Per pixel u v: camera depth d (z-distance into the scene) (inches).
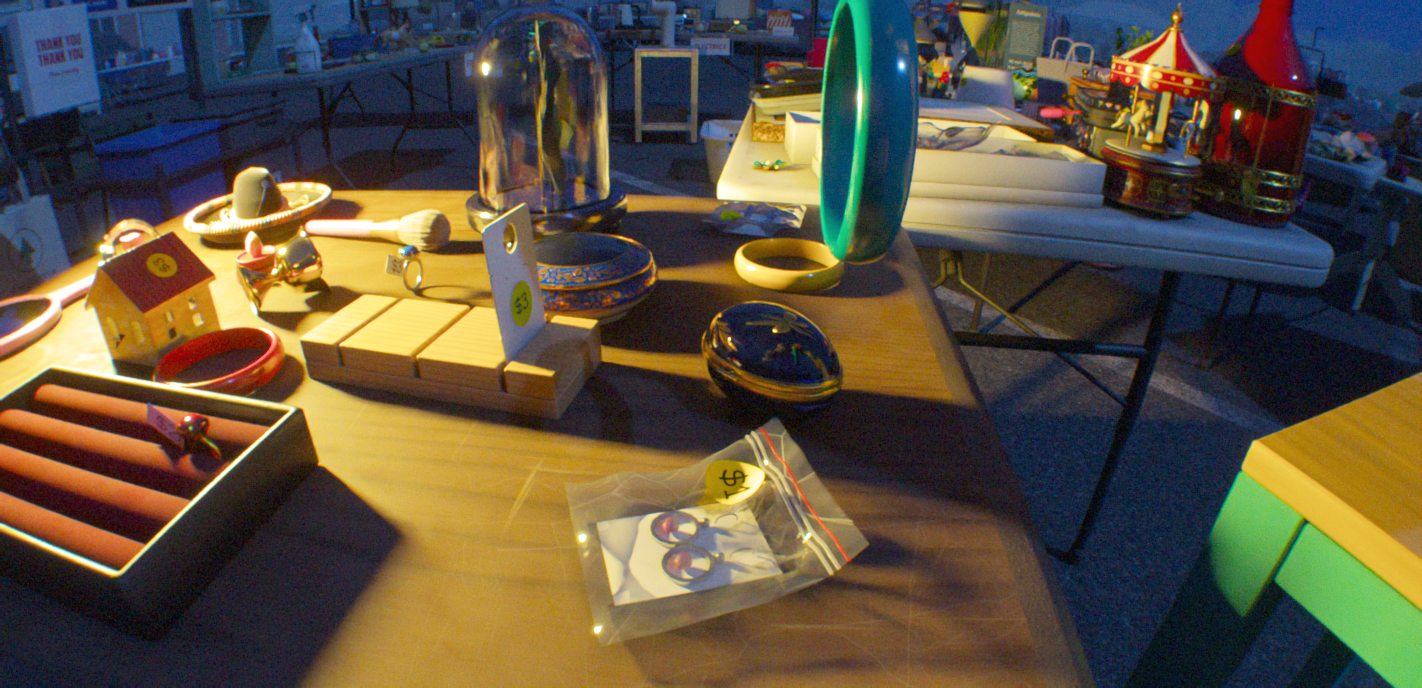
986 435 12.28
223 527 8.44
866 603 8.73
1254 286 105.21
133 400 10.76
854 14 6.05
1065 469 58.80
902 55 5.74
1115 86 36.43
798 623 8.42
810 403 11.58
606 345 15.06
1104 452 61.10
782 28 186.31
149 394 10.60
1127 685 12.39
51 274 60.04
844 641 8.16
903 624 8.39
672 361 14.50
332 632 7.77
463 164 161.36
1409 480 8.38
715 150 140.11
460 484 10.63
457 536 9.57
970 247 27.35
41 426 9.46
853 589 8.95
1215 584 10.34
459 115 234.83
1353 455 9.07
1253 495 9.58
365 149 182.85
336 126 224.62
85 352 13.90
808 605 8.70
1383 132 127.04
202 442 9.51
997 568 9.26
